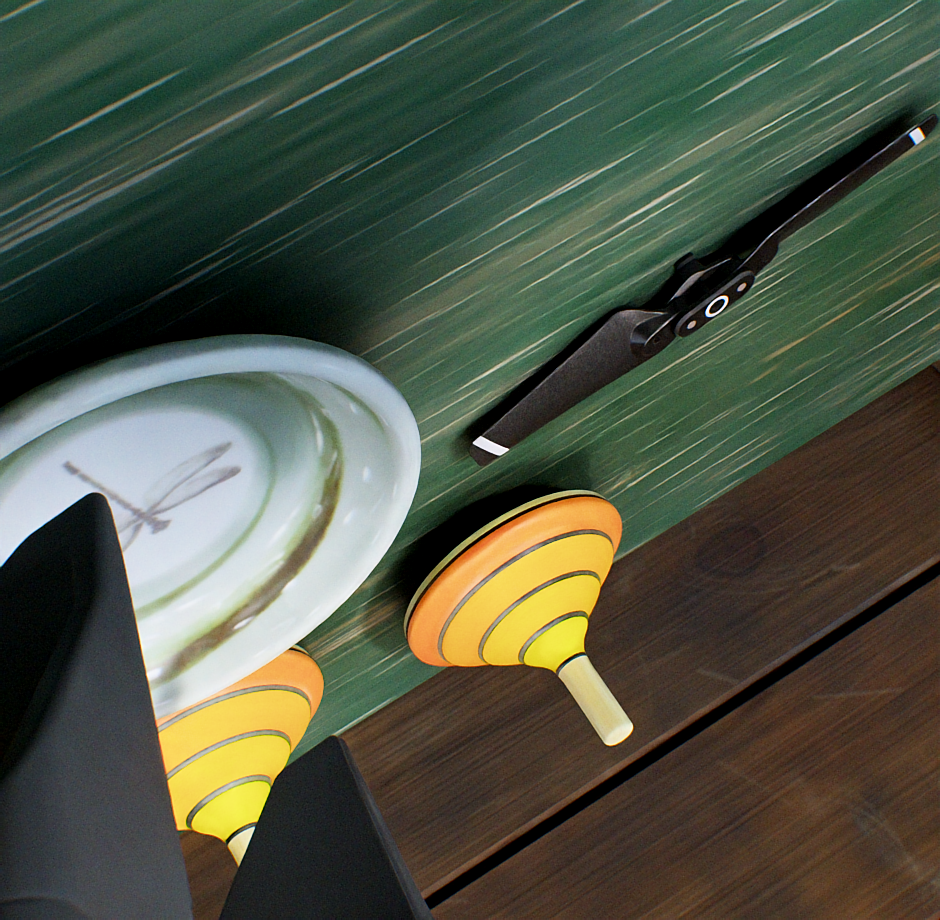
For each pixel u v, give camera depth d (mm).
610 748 609
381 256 206
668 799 592
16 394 186
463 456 268
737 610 634
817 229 277
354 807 183
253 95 168
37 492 191
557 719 620
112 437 191
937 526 641
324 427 213
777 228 252
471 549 272
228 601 236
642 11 196
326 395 202
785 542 649
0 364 180
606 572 300
